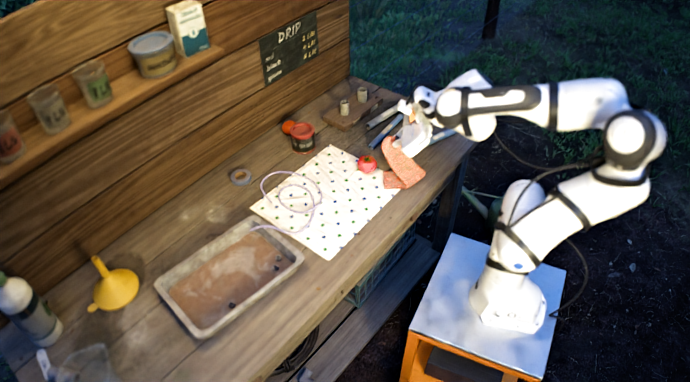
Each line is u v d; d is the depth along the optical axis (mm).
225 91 1335
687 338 1779
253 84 1414
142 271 1174
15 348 1007
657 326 1832
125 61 1032
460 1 4091
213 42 1217
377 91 1733
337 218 1286
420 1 4181
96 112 936
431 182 1379
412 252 1965
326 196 1348
